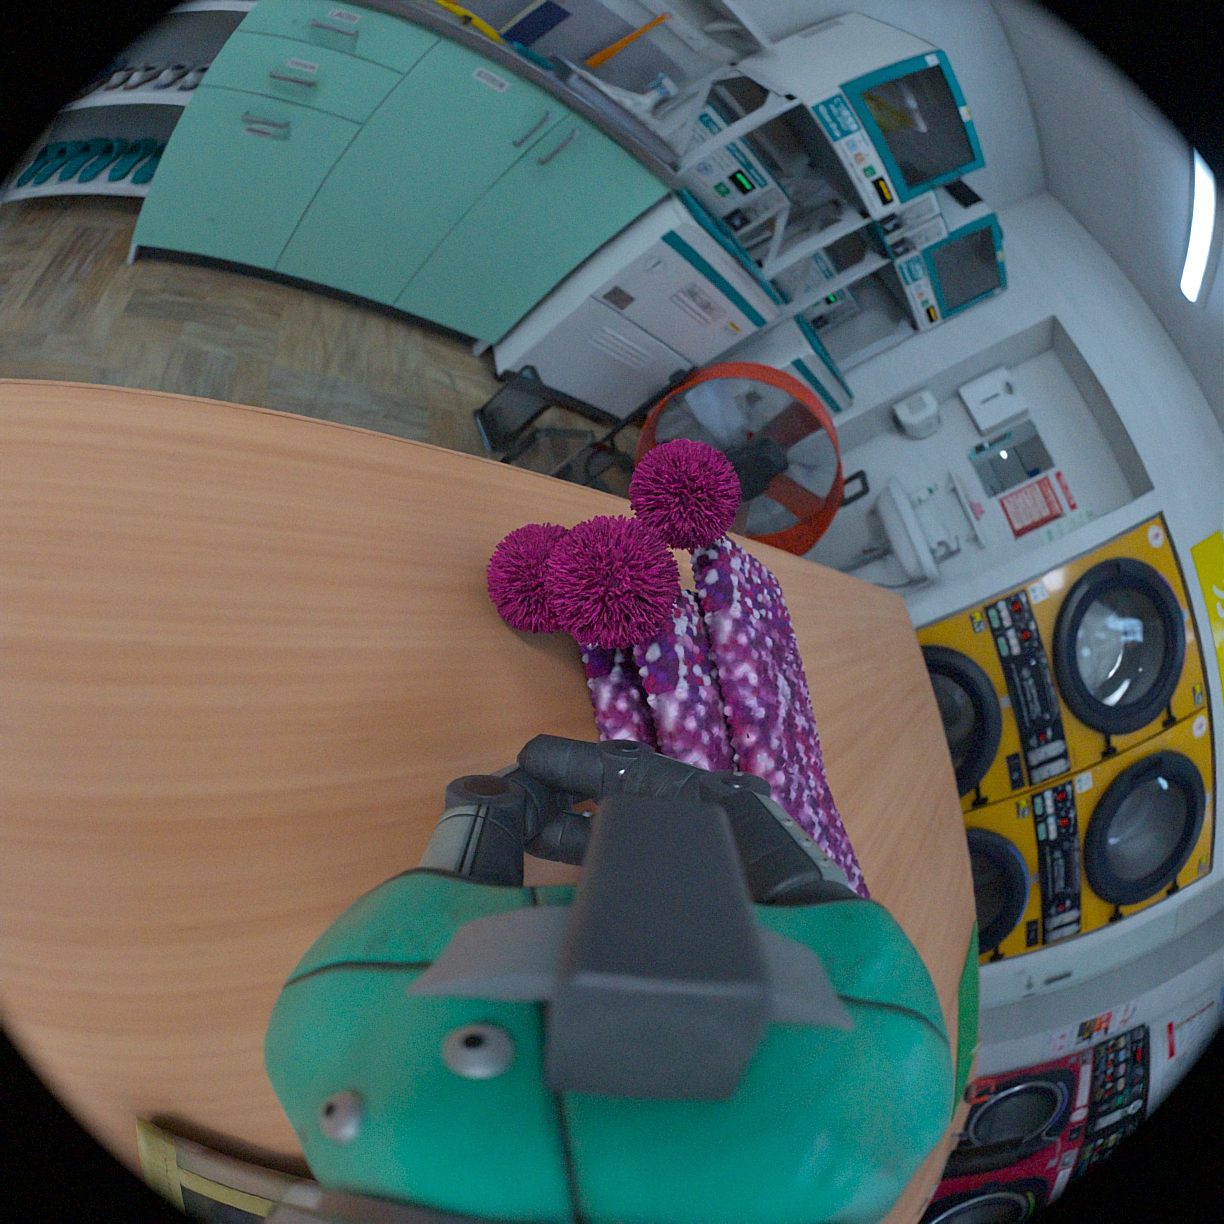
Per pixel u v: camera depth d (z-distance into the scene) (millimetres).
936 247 1341
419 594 180
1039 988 1653
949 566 2165
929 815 643
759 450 1450
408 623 172
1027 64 483
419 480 197
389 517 181
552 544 182
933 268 1456
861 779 446
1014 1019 1581
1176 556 1155
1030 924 1433
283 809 117
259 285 966
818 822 207
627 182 1010
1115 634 1438
